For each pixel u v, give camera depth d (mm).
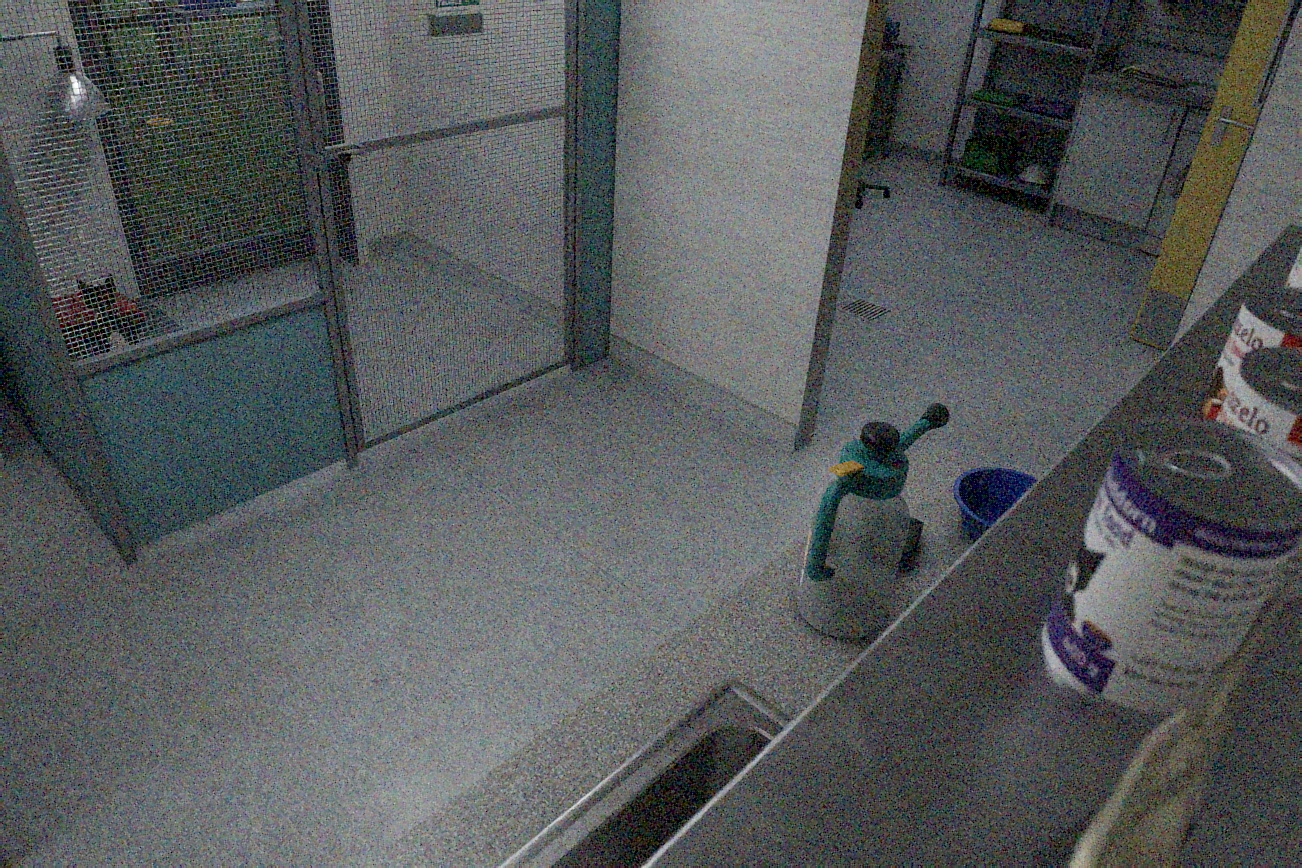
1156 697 361
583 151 3070
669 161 3028
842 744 352
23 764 1876
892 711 367
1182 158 4780
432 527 2653
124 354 2189
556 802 895
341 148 2399
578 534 2665
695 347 3269
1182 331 2084
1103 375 3751
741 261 2967
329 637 2256
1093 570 364
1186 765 216
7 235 2026
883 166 6324
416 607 2367
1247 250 1925
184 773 1892
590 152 3096
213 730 1992
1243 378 415
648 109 3008
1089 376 3735
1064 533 476
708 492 2882
